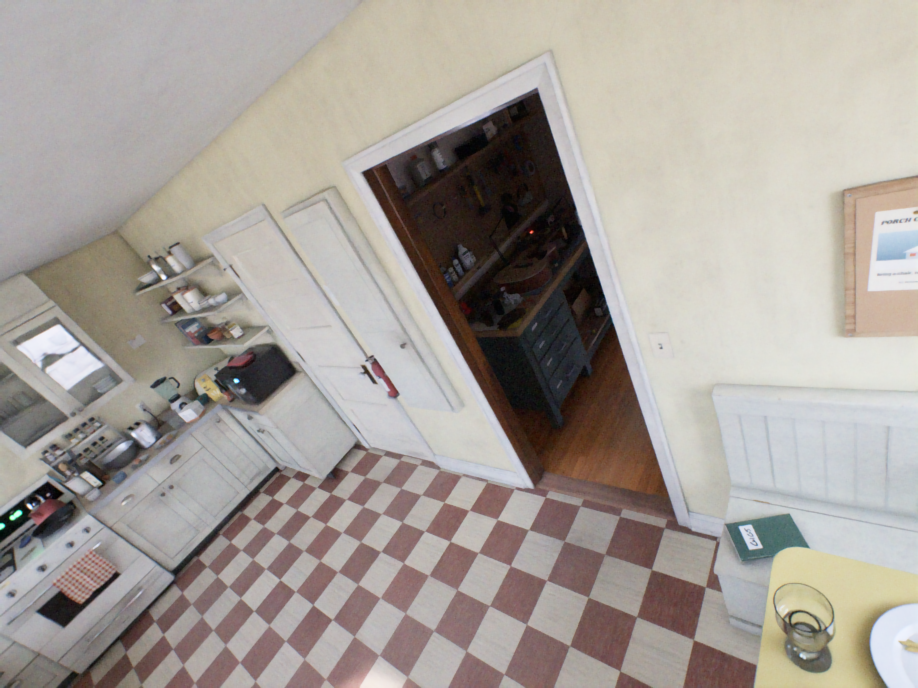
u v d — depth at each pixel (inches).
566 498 101.85
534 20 44.03
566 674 73.88
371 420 139.14
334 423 148.14
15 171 45.57
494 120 132.88
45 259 125.00
